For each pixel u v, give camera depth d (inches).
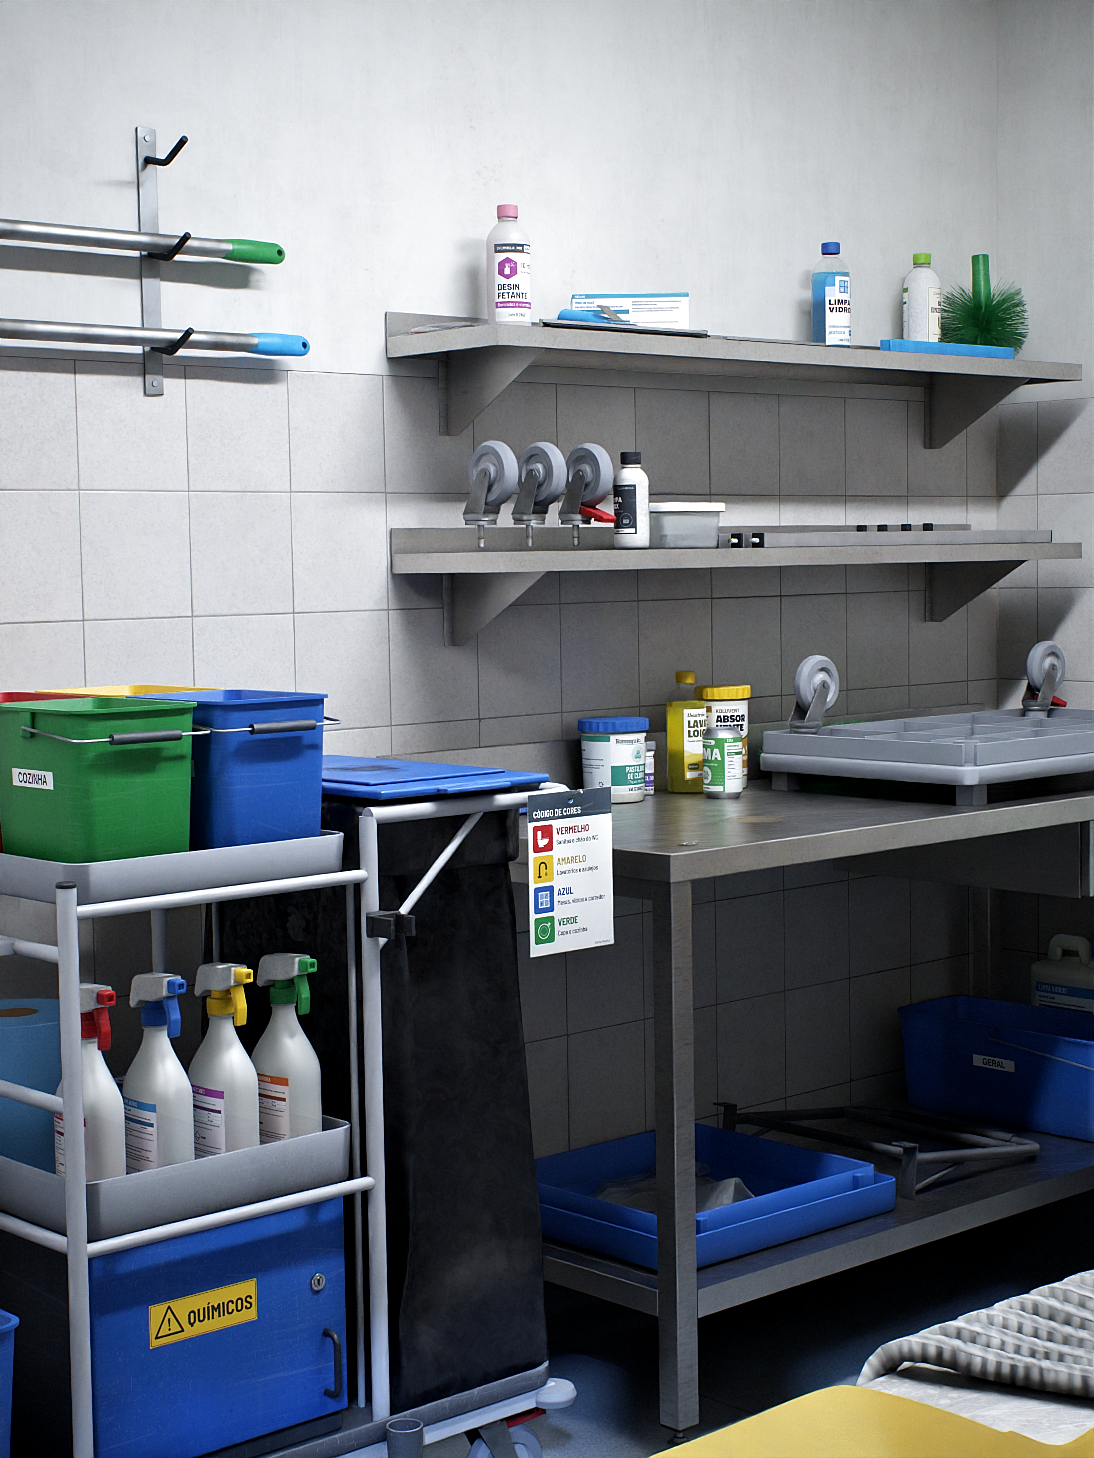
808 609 169.38
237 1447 111.58
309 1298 113.36
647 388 157.60
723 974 165.06
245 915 125.08
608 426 155.32
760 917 167.38
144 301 130.86
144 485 131.59
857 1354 146.60
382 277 142.16
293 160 137.42
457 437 146.67
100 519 129.78
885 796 152.23
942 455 178.84
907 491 176.30
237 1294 110.49
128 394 130.65
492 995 121.51
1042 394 179.86
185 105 132.32
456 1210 120.71
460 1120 121.17
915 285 170.51
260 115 135.73
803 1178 148.83
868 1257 139.23
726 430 162.86
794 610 168.38
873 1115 163.81
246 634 136.65
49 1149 113.72
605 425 155.13
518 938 151.95
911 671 177.50
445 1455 131.33
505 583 142.84
